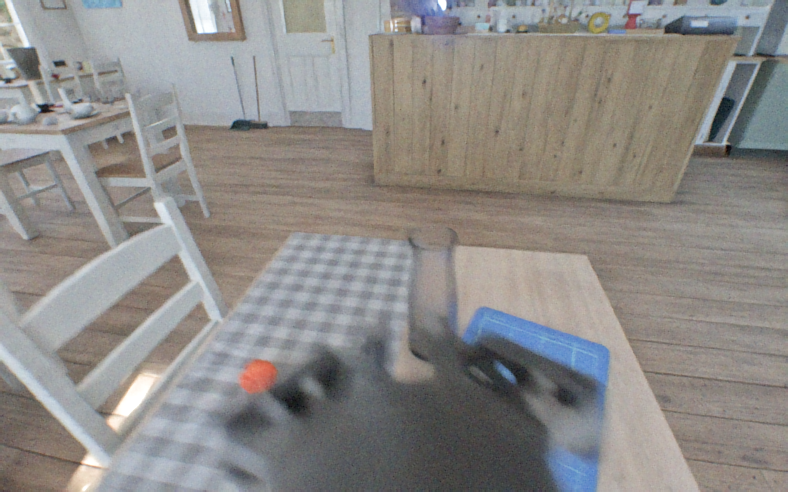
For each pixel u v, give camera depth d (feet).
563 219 8.332
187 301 2.580
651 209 8.737
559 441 0.353
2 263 7.094
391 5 9.532
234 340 1.998
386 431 0.217
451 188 9.811
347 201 9.278
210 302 2.789
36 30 13.502
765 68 10.759
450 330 0.559
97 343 5.278
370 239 2.877
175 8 14.115
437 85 8.551
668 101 7.876
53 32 14.191
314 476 0.197
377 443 0.208
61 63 13.774
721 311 5.680
